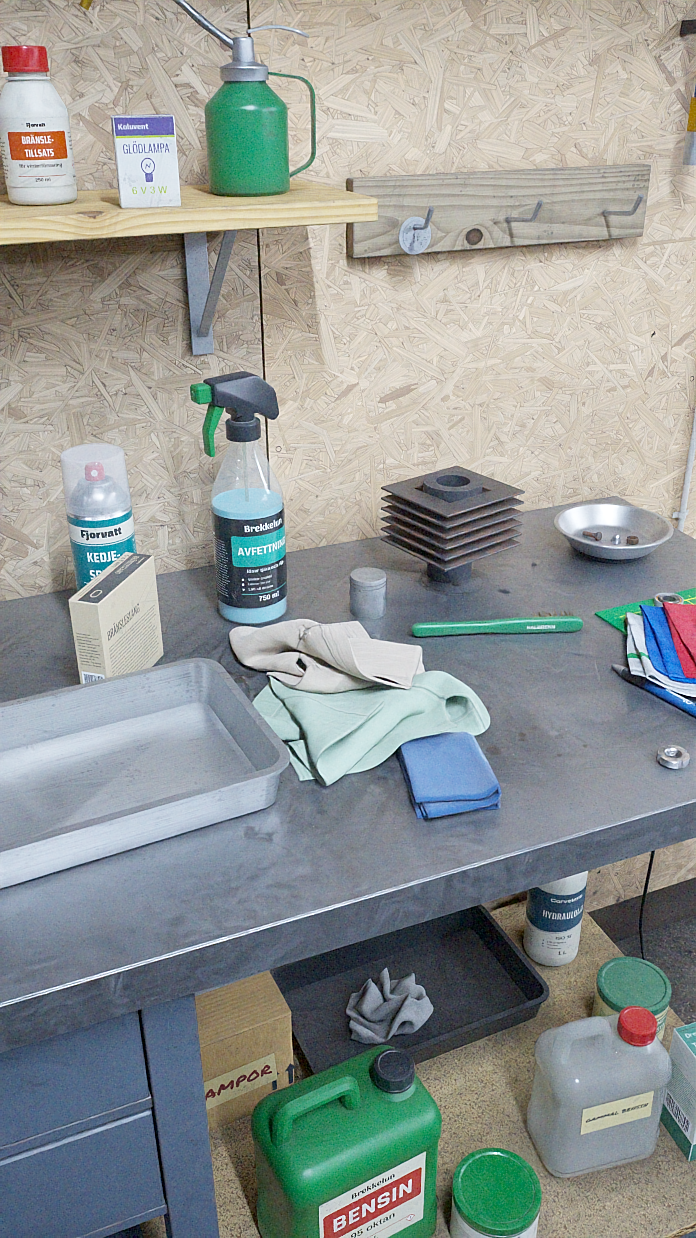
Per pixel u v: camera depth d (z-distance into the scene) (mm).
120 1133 800
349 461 1277
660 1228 1236
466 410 1308
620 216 1248
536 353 1311
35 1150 776
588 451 1407
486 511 1155
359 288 1186
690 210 1307
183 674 964
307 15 1043
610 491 1451
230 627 1120
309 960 1550
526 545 1304
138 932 725
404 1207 1168
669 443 1454
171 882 769
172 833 808
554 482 1408
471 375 1289
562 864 820
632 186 1237
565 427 1376
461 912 1644
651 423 1427
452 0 1090
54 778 877
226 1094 1334
